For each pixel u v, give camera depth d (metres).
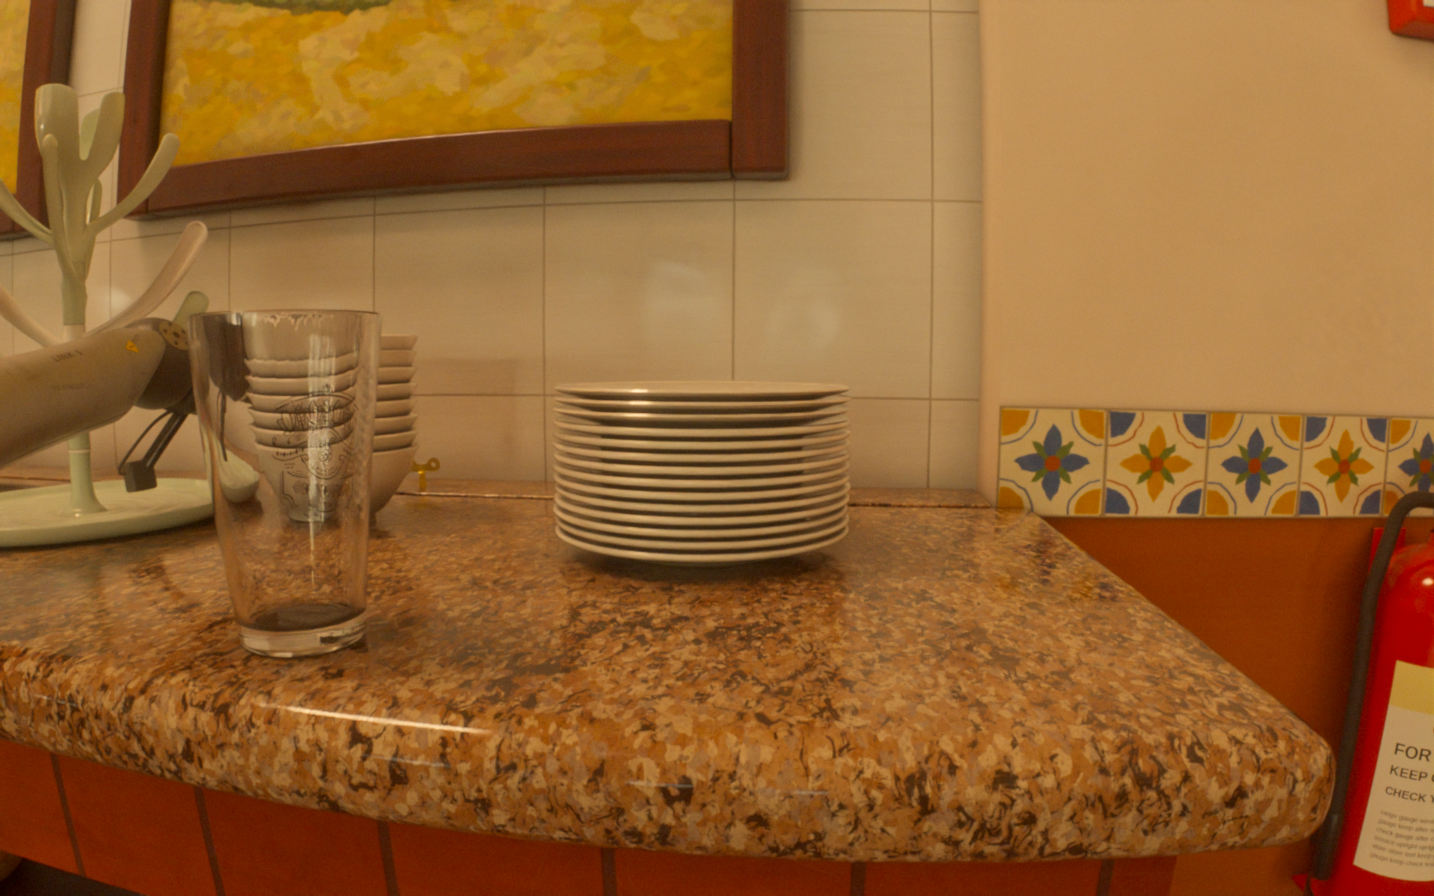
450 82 0.844
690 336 0.875
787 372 0.871
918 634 0.403
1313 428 0.730
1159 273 0.733
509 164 0.831
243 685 0.314
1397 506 0.634
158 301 0.625
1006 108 0.728
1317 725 0.764
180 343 0.594
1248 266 0.724
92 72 0.901
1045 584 0.491
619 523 0.541
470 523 0.664
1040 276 0.743
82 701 0.306
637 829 0.286
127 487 0.628
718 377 0.877
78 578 0.448
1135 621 0.415
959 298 0.848
